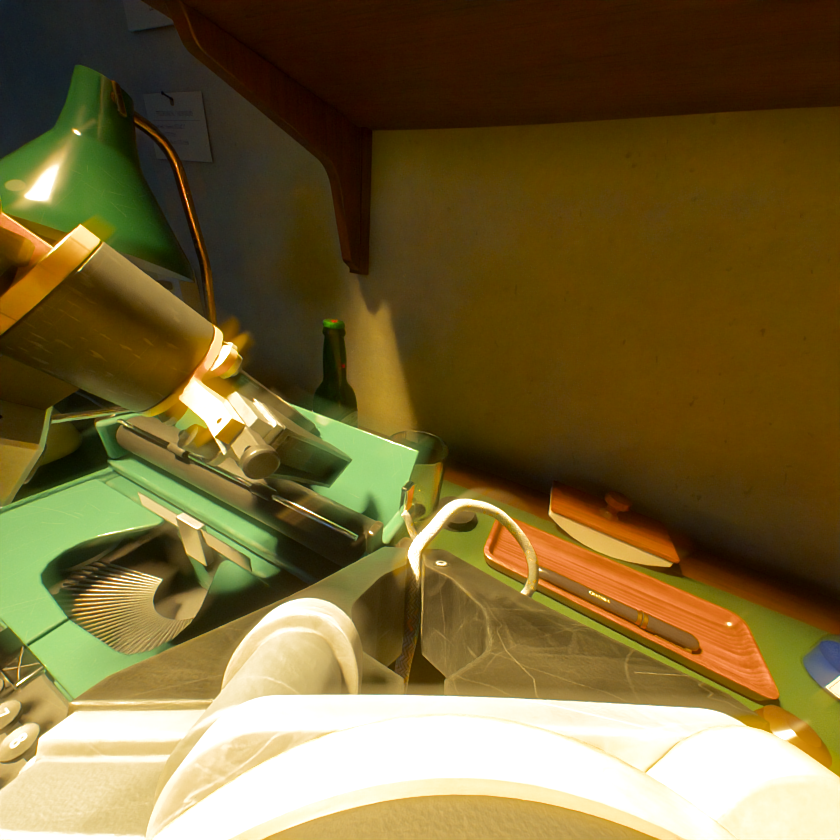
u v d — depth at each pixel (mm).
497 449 522
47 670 161
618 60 240
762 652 310
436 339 498
